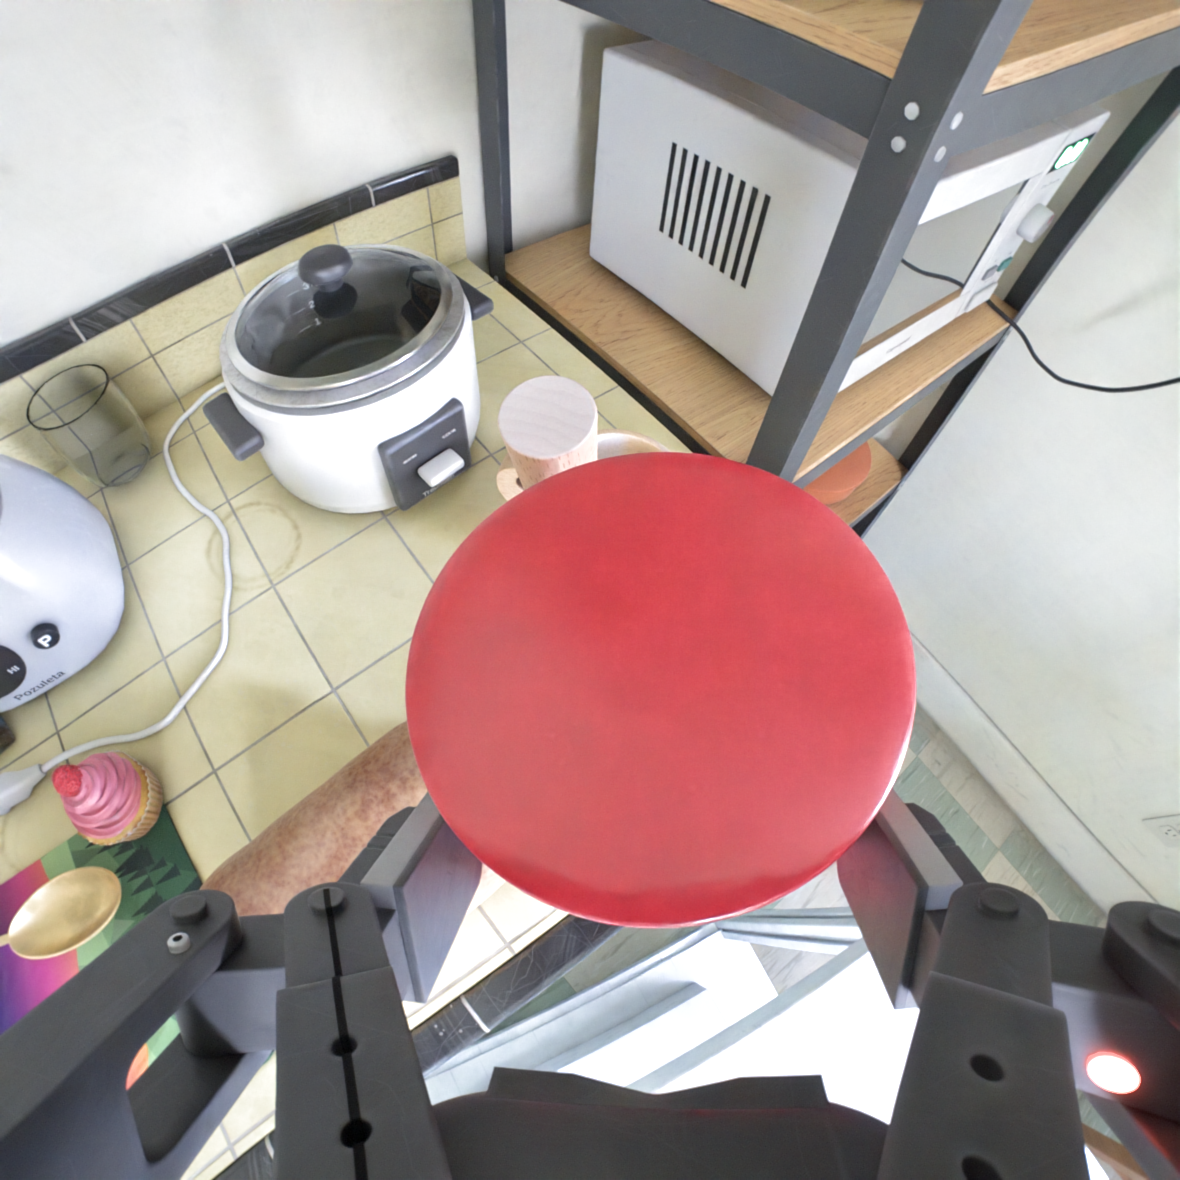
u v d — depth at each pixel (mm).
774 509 113
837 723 92
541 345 621
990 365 854
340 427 405
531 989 361
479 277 673
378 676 454
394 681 453
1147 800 984
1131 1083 56
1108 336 684
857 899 98
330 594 482
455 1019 349
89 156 383
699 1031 884
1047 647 1034
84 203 401
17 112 345
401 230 606
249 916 78
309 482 459
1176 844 970
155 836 385
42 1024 52
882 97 269
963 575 1133
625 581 108
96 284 448
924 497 1118
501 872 91
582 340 657
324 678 450
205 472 533
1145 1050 55
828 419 609
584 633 104
